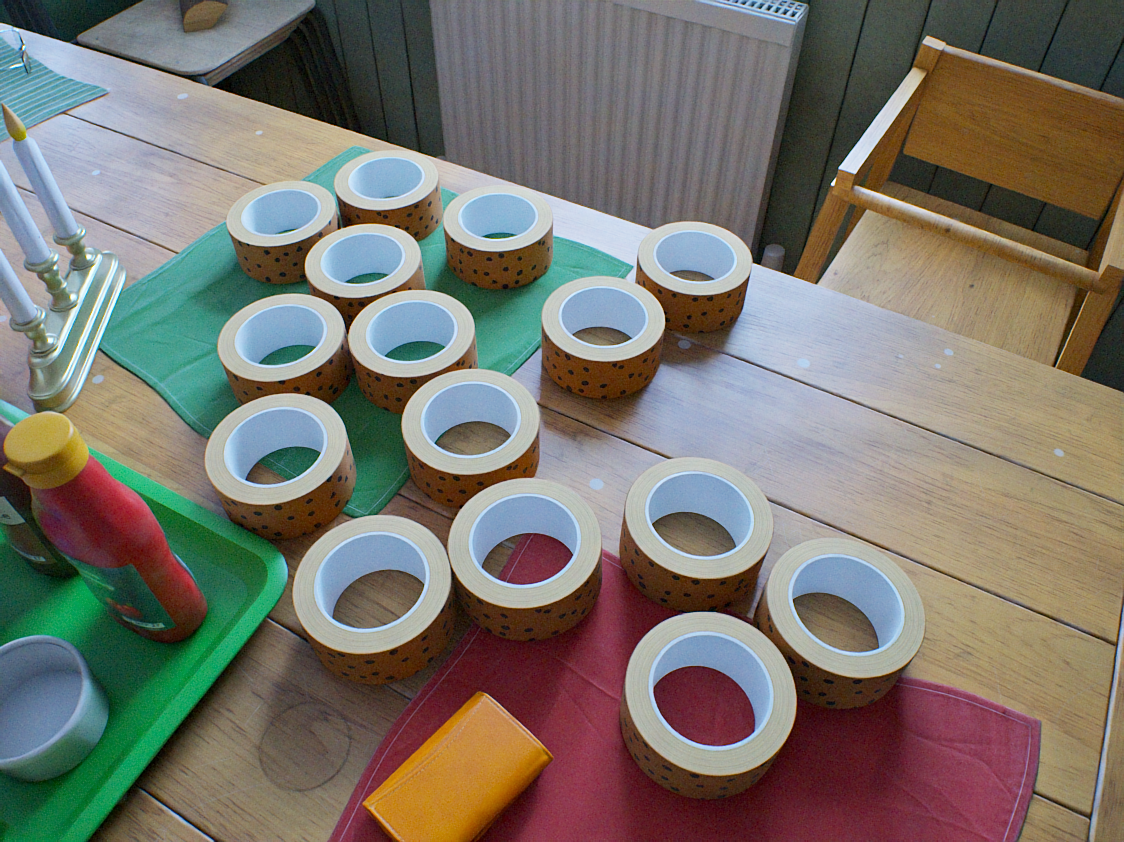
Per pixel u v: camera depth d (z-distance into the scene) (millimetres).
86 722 556
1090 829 550
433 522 701
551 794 564
